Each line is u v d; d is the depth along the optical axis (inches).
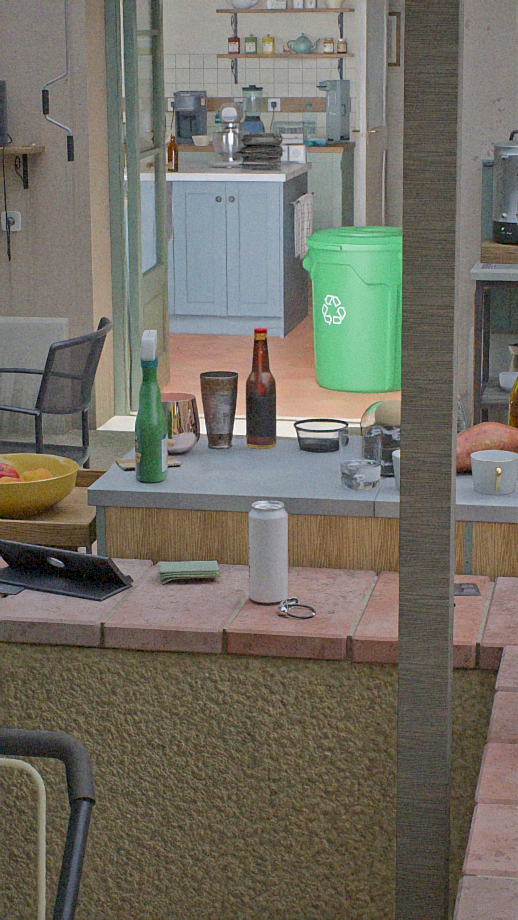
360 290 344.13
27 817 124.71
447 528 99.15
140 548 134.16
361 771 119.37
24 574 129.11
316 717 119.10
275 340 408.13
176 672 120.29
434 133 94.57
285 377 365.77
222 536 132.78
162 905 124.50
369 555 131.05
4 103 306.64
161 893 124.28
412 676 101.41
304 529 131.51
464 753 117.80
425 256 96.07
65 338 314.80
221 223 407.35
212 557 133.28
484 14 292.15
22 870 125.83
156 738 121.57
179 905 124.22
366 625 118.75
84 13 303.95
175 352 394.27
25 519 143.28
